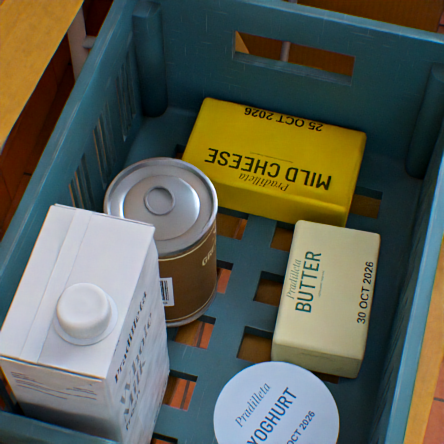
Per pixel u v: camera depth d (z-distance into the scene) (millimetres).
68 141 616
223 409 589
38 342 476
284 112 759
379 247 687
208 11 687
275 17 673
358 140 732
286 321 653
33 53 588
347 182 712
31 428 510
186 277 637
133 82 734
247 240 730
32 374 481
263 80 733
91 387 480
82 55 1197
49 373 474
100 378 468
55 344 476
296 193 707
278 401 592
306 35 680
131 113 750
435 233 573
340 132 736
